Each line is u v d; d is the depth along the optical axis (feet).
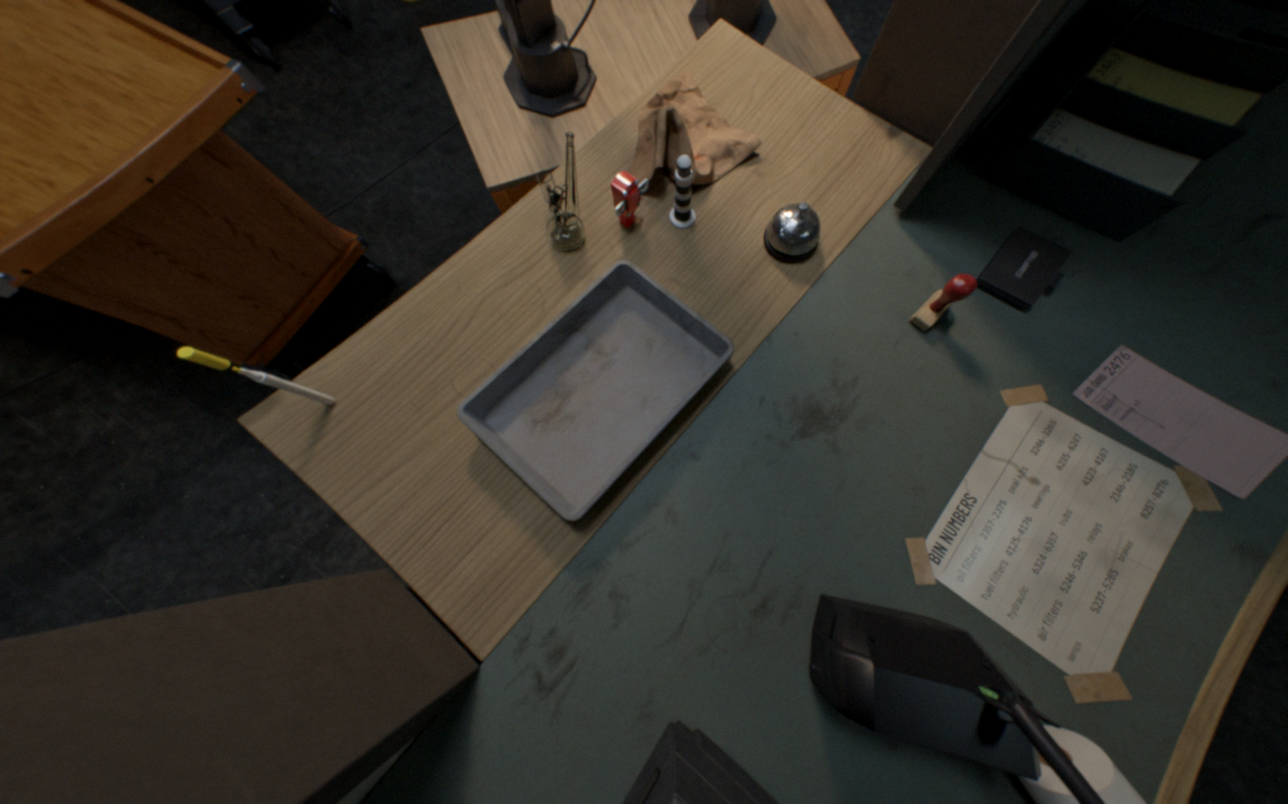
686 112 2.124
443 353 1.773
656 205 2.004
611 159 2.078
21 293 5.271
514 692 1.422
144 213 3.523
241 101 2.830
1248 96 2.001
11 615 4.376
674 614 1.492
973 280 1.607
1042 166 1.898
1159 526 1.603
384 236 5.624
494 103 2.967
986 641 1.485
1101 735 1.423
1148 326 1.831
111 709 0.764
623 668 1.443
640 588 1.515
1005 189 2.033
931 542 1.572
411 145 6.047
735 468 1.644
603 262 1.911
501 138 2.887
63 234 2.491
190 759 0.766
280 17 6.554
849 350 1.796
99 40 2.861
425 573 1.525
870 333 1.820
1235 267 1.904
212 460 4.766
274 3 6.614
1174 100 2.015
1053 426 1.705
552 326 1.653
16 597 4.416
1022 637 1.489
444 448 1.656
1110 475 1.652
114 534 4.559
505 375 1.620
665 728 1.397
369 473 1.626
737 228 1.971
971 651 1.206
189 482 4.700
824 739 1.396
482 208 5.781
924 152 2.098
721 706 1.416
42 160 2.623
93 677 0.784
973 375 1.767
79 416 4.892
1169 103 2.012
